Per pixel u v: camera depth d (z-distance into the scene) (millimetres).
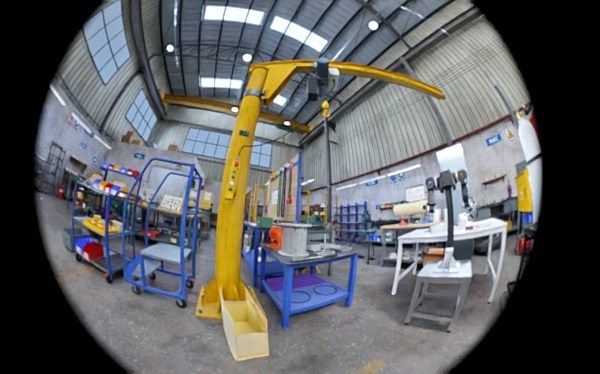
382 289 1168
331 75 1522
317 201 8507
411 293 851
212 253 2541
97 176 1403
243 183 1298
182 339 325
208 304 833
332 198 6848
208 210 5955
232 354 355
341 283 1571
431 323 291
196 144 8103
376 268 1935
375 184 5025
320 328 697
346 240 5564
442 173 694
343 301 1093
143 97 4462
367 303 957
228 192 1063
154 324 311
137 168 3555
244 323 711
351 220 5823
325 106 1491
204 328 525
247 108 1478
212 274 1555
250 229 3517
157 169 3965
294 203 2045
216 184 8090
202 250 2573
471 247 624
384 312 721
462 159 988
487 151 1160
